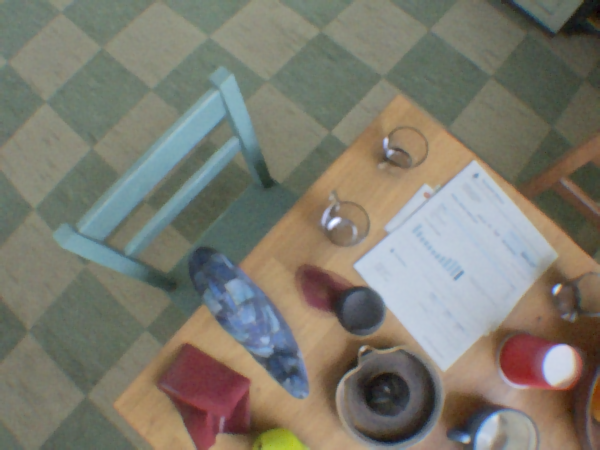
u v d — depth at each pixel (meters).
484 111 1.555
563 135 1.541
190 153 1.509
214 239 0.990
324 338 0.655
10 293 1.398
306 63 1.588
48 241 1.439
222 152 0.774
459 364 0.647
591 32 1.537
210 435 0.575
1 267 1.417
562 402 0.633
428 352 0.650
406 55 1.601
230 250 0.985
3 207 1.463
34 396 1.327
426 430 0.598
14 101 1.554
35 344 1.364
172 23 1.625
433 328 0.658
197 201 1.473
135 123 1.533
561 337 0.656
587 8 1.465
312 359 0.648
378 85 1.571
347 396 0.631
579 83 1.593
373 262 0.677
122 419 1.319
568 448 0.617
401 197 0.702
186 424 0.575
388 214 0.696
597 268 0.680
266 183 0.998
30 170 1.494
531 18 1.631
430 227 0.689
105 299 1.400
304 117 1.541
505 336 0.656
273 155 1.509
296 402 0.634
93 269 1.420
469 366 0.646
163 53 1.595
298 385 0.427
